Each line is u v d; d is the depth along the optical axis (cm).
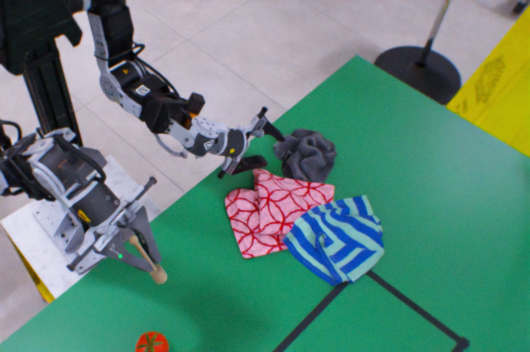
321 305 107.5
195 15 275.1
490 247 114.1
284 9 277.0
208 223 117.9
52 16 94.0
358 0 280.3
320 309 107.1
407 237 115.6
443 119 133.2
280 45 262.6
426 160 126.5
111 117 238.9
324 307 107.3
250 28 269.5
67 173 69.7
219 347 103.2
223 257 113.5
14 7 88.3
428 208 119.4
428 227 116.9
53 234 149.4
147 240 82.0
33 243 150.5
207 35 267.0
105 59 108.8
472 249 113.9
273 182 120.3
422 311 106.6
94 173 69.1
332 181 123.6
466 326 104.9
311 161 121.2
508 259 112.6
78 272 144.5
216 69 254.3
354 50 260.3
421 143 129.2
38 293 194.4
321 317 106.2
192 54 259.9
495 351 102.3
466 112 205.8
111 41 105.1
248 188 122.8
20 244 150.4
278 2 280.0
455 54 258.1
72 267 77.0
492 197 120.8
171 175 221.7
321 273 111.1
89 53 260.9
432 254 113.4
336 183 123.3
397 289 109.2
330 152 127.5
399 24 270.0
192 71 253.7
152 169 223.5
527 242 114.7
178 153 107.1
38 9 91.3
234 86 248.3
